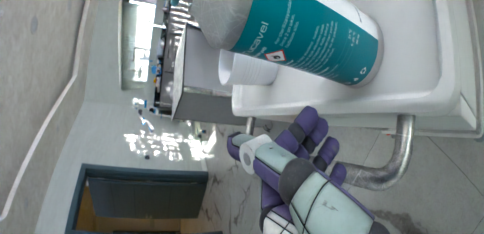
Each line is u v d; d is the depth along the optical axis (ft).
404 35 0.492
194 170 11.493
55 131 7.927
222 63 1.168
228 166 8.975
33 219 5.453
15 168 5.099
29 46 5.675
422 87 0.443
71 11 9.369
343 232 0.248
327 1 0.443
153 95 14.485
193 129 14.306
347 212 0.261
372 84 0.595
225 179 9.188
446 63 0.343
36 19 5.857
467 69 0.480
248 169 0.429
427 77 0.430
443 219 1.949
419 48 0.450
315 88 0.839
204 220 11.796
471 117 0.520
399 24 0.506
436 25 0.368
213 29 0.409
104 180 9.261
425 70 0.435
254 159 0.404
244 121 5.606
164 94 13.297
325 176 0.319
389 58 0.540
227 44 0.432
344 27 0.470
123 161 10.075
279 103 1.071
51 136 7.487
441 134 1.654
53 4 7.088
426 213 2.203
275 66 1.089
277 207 0.368
